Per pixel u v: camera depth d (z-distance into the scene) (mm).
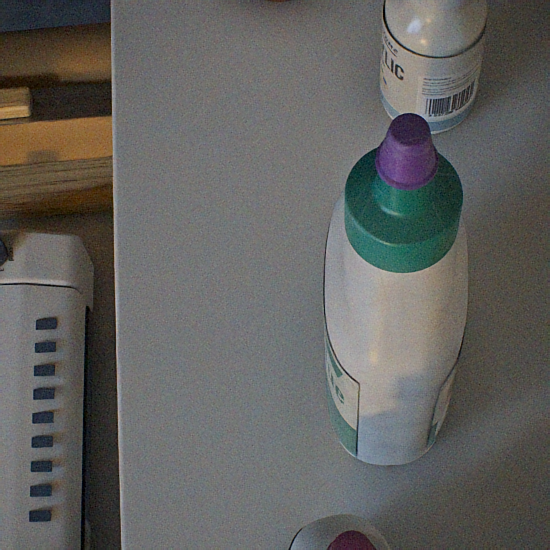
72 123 1036
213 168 494
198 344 467
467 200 484
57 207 1113
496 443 449
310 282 474
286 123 500
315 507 443
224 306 472
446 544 436
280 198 488
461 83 463
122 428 457
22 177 1123
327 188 488
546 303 467
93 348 1080
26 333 1005
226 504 445
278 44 513
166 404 459
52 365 996
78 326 1026
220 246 481
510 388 456
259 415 456
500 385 457
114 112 505
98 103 1003
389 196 328
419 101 471
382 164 319
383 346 361
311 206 486
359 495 444
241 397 459
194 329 470
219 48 514
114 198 491
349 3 519
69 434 985
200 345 467
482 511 440
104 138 1058
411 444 423
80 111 1001
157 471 450
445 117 481
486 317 466
